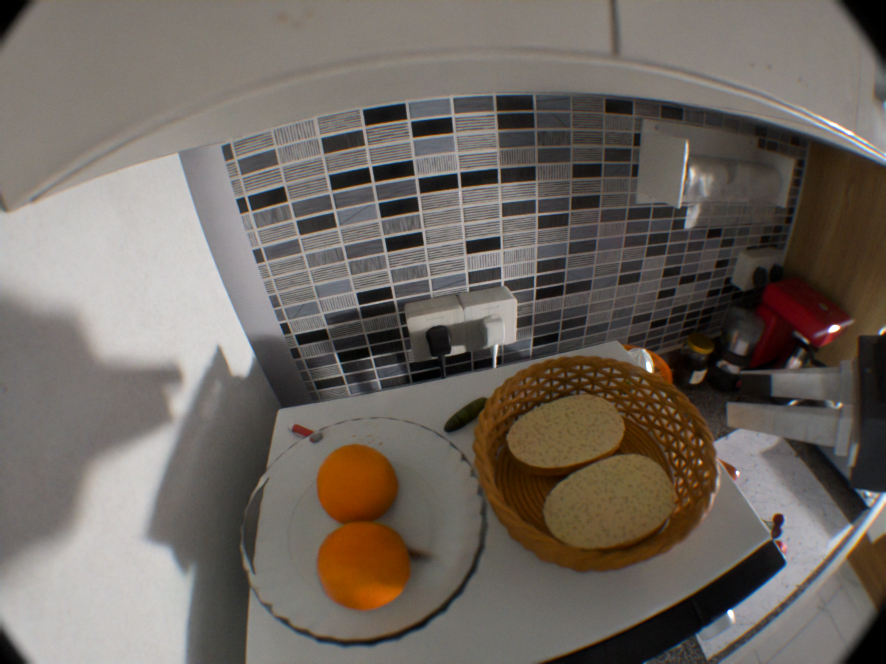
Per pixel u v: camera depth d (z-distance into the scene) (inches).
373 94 9.25
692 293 24.97
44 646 2.32
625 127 16.67
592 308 23.79
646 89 8.79
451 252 19.65
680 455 10.26
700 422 9.61
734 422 8.82
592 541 8.56
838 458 15.35
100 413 6.91
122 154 4.71
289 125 14.23
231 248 17.00
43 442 4.67
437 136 15.89
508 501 10.81
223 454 13.29
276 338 20.68
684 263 23.03
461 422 13.57
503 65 5.56
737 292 26.18
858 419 4.81
